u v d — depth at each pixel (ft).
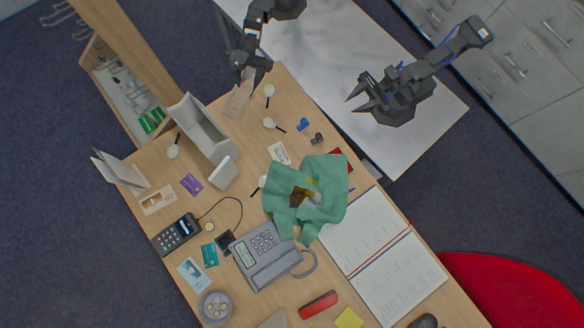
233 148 3.555
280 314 3.254
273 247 3.554
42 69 6.794
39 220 6.101
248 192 3.827
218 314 3.504
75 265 5.930
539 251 6.098
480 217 6.225
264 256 3.495
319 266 3.651
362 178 3.883
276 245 3.570
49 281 5.863
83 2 2.054
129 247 6.013
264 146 3.956
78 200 6.194
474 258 3.468
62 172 6.311
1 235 6.031
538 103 5.447
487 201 6.296
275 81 4.152
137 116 4.506
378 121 4.244
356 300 3.576
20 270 5.898
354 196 3.834
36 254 5.964
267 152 3.940
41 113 6.576
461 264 3.629
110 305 5.786
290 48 4.499
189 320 5.748
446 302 3.584
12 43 6.920
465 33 3.267
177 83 6.764
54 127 6.513
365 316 3.540
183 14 7.135
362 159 5.643
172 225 3.599
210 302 3.542
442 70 6.915
